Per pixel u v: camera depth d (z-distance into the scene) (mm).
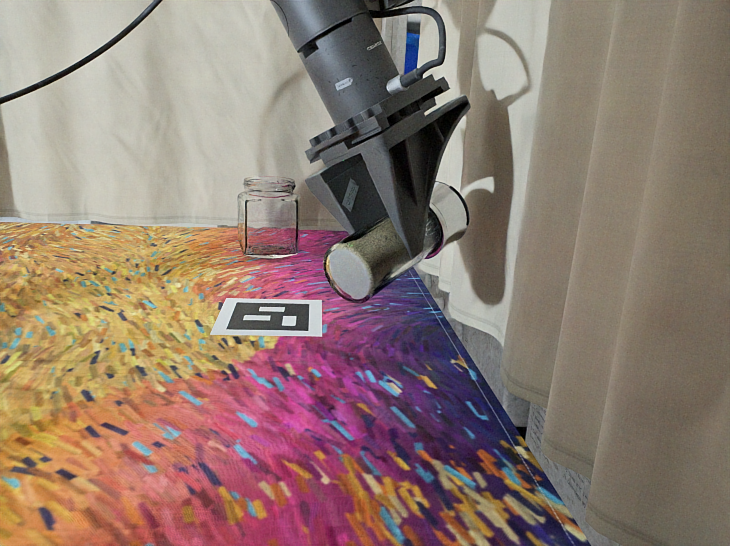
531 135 428
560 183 356
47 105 797
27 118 798
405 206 402
